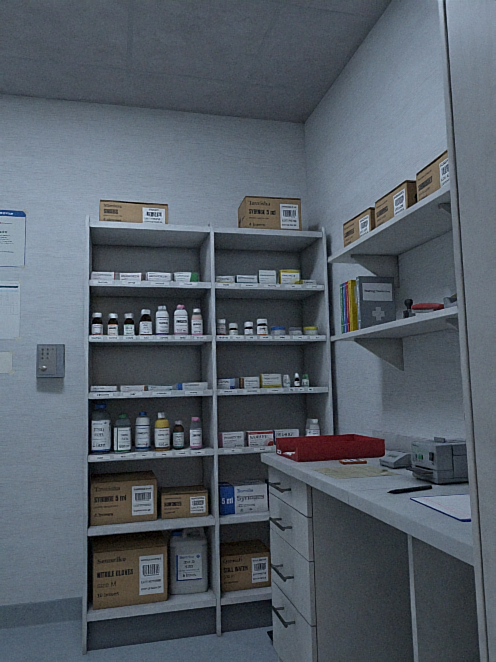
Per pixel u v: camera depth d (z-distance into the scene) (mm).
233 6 2232
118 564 2443
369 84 2413
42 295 2782
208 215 3040
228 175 3094
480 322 487
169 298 2928
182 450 2545
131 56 2549
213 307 2621
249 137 3150
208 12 2264
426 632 1167
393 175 2203
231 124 3131
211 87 2832
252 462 2942
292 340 2701
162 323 2586
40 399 2727
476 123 492
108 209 2610
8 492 2647
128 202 2648
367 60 2432
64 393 2758
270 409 2998
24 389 2714
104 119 2956
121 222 2558
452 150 526
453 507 1165
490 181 474
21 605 2605
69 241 2843
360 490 1396
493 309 470
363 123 2471
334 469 1732
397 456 1747
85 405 2432
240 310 3016
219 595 2485
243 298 3012
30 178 2829
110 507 2474
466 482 1467
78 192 2881
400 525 1130
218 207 3059
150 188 2977
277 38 2445
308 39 2457
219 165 3087
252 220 2792
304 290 2803
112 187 2927
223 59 2592
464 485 1425
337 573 1768
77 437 2750
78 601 2669
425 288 1975
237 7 2238
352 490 1395
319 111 3004
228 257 3032
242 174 3115
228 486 2630
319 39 2459
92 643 2363
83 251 2855
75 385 2775
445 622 1180
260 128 3172
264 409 2990
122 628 2399
